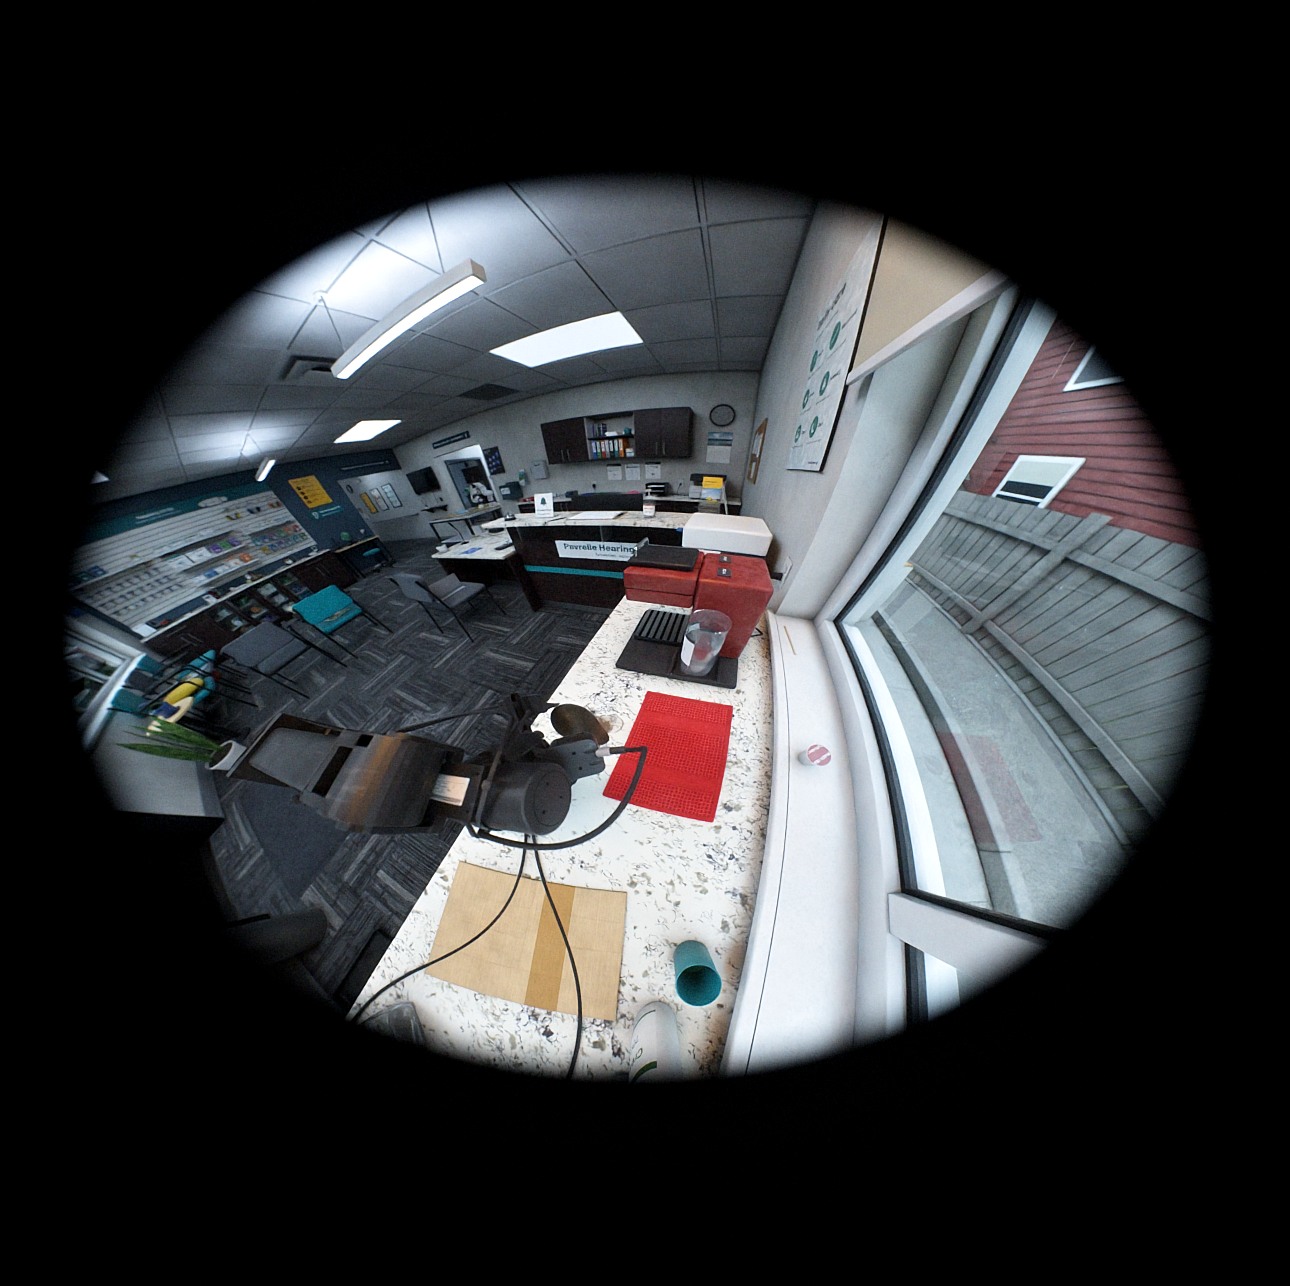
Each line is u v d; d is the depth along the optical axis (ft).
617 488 10.473
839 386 0.979
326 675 4.950
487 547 6.175
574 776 0.621
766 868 0.744
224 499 4.324
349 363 1.565
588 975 0.418
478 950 0.458
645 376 6.091
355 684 4.753
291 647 4.042
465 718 4.204
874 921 0.411
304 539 8.020
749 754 1.369
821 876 0.662
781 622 2.268
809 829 0.862
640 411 6.670
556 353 4.104
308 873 1.418
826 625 1.975
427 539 17.118
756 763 1.314
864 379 0.760
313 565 8.325
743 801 1.126
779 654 1.920
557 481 10.797
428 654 5.730
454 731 3.946
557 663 5.455
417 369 3.383
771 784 1.190
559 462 9.055
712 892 0.734
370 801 0.251
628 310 2.513
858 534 1.478
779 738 1.326
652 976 0.421
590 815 1.098
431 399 5.412
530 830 0.353
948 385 0.541
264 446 3.826
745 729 1.522
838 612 1.924
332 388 2.816
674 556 1.606
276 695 4.168
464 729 3.999
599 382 6.532
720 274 1.506
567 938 0.553
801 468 1.860
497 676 5.133
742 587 1.387
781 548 2.529
